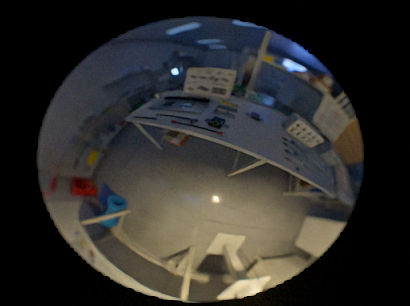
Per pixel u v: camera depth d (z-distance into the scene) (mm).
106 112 808
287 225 590
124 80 841
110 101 936
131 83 1062
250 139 344
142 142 1340
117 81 711
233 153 1188
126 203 833
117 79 623
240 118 413
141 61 698
